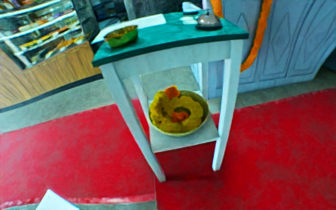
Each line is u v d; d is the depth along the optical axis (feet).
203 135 2.505
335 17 3.301
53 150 4.514
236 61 1.478
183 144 2.451
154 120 2.587
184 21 1.642
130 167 3.786
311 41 3.751
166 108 2.773
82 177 3.712
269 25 3.374
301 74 4.718
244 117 4.285
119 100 1.652
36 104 7.067
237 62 1.487
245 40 3.695
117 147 4.273
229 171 3.308
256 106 4.485
